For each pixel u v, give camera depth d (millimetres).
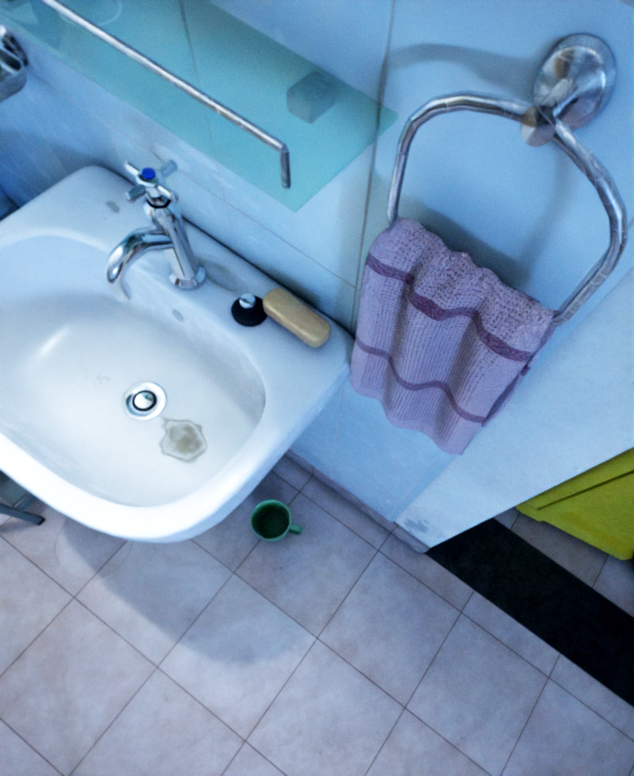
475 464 679
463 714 1185
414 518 1098
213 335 588
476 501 786
